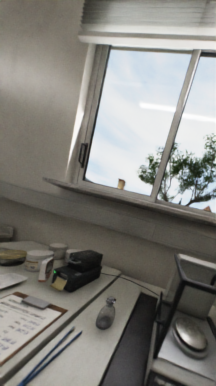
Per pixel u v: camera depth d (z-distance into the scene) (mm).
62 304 372
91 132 733
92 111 716
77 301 400
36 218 819
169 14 522
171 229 623
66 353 252
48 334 279
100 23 577
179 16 521
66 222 781
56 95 694
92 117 721
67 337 283
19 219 846
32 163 775
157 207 549
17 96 738
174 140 686
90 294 451
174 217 657
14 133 772
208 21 504
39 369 213
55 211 734
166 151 670
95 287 501
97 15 577
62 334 287
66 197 710
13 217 853
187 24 515
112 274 655
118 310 410
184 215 534
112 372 242
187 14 510
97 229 747
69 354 252
